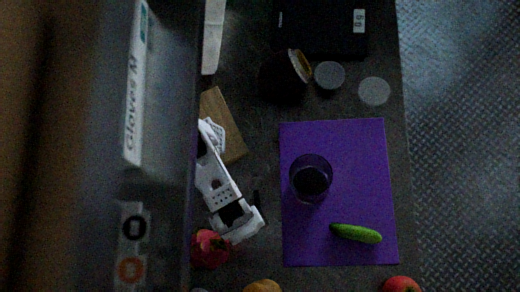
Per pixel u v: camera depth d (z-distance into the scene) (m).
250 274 0.849
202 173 0.662
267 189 0.896
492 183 1.727
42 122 0.157
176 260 0.441
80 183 0.149
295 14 0.989
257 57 0.987
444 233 1.690
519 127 1.782
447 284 1.636
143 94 0.497
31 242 0.145
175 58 0.509
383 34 0.972
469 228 1.686
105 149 0.167
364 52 0.944
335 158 0.887
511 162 1.744
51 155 0.153
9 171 0.143
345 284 0.826
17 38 0.150
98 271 0.160
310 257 0.835
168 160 0.473
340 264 0.826
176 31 0.520
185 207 0.456
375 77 0.944
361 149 0.887
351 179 0.871
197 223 0.890
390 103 0.923
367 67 0.953
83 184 0.150
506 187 1.717
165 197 0.461
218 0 0.965
